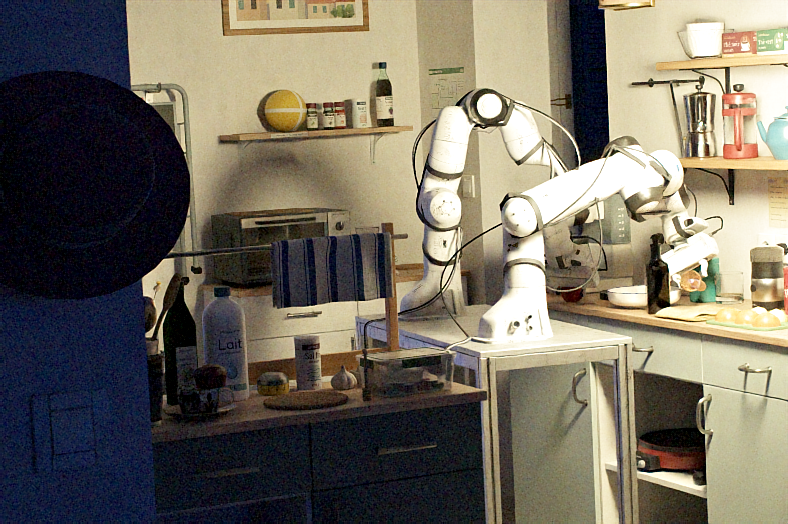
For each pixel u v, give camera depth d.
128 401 2.029
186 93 6.974
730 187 5.675
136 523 2.041
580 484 5.739
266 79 7.230
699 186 5.830
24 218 1.870
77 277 1.921
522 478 6.067
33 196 1.834
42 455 1.981
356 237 4.194
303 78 7.297
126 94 1.984
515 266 5.035
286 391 4.105
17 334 1.972
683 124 5.881
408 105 7.500
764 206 5.540
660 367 5.290
